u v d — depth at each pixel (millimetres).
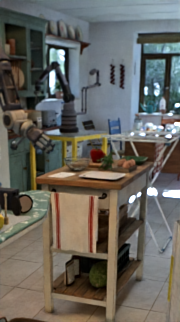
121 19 6739
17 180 4748
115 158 7741
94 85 4801
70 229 2571
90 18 6646
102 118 7565
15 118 1690
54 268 3625
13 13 4456
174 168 5595
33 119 5021
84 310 2956
